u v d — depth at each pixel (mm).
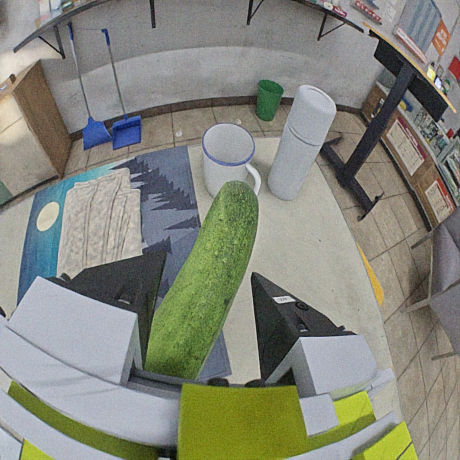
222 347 248
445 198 1151
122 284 67
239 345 252
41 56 691
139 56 1112
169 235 306
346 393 56
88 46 867
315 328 76
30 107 713
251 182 370
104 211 278
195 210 330
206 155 283
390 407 212
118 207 289
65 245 238
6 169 804
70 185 324
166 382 54
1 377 141
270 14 1096
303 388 55
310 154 268
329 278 307
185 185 349
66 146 1254
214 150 348
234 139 335
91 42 858
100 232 263
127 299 60
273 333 86
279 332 81
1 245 241
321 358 59
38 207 293
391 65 773
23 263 241
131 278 73
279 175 325
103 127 1282
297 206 360
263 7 1044
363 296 299
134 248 274
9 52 467
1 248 238
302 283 299
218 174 293
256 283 118
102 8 715
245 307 275
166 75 1318
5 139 662
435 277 811
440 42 978
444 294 672
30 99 697
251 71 1496
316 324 80
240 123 1598
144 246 293
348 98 1922
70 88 1021
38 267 246
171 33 1064
